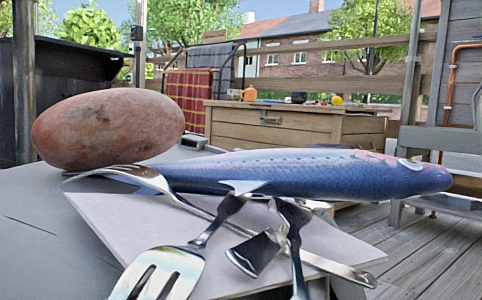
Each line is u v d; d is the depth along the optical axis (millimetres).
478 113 1674
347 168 206
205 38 3350
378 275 1302
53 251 173
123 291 123
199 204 241
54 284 162
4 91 2356
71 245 178
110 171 214
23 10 703
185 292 125
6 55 2309
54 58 2526
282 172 212
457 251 1580
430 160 2074
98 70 2868
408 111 2147
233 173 221
